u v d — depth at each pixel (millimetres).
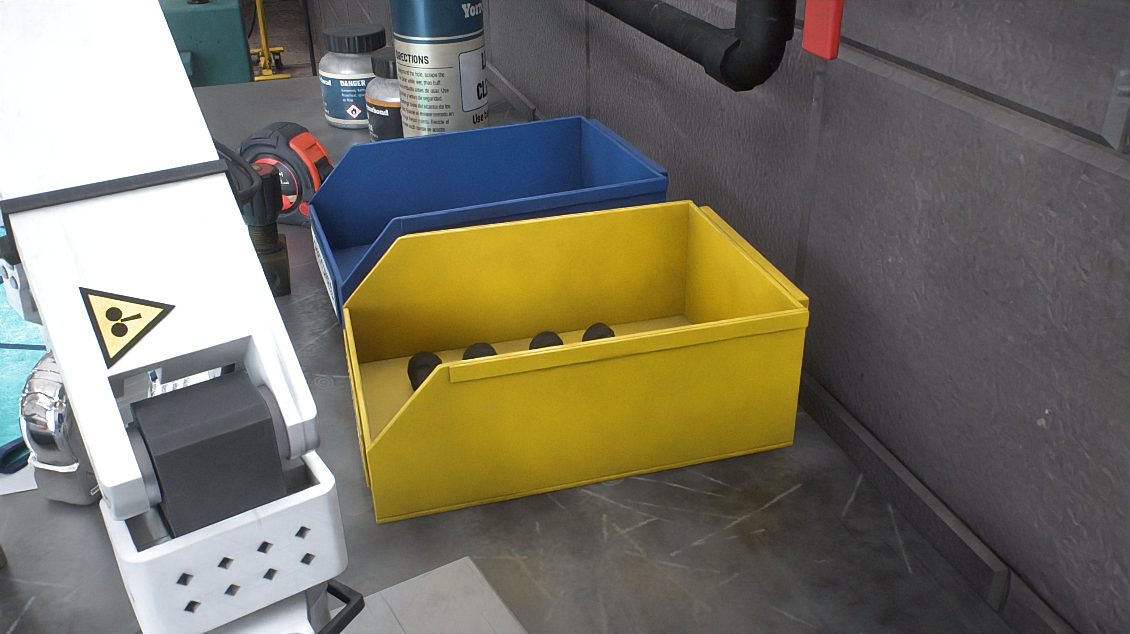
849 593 388
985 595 467
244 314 251
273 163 708
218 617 250
